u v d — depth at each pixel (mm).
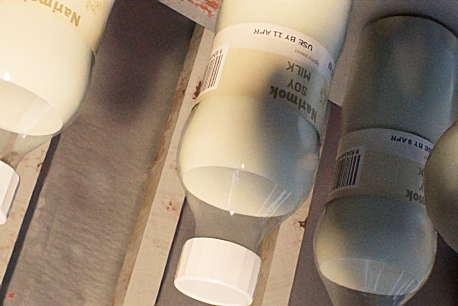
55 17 348
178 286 363
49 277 616
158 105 695
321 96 386
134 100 685
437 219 91
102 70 675
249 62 376
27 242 613
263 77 372
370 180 429
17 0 346
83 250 634
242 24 387
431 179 91
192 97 685
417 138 437
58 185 635
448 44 463
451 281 826
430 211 93
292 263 701
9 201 339
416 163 433
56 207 630
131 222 660
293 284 727
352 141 447
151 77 698
